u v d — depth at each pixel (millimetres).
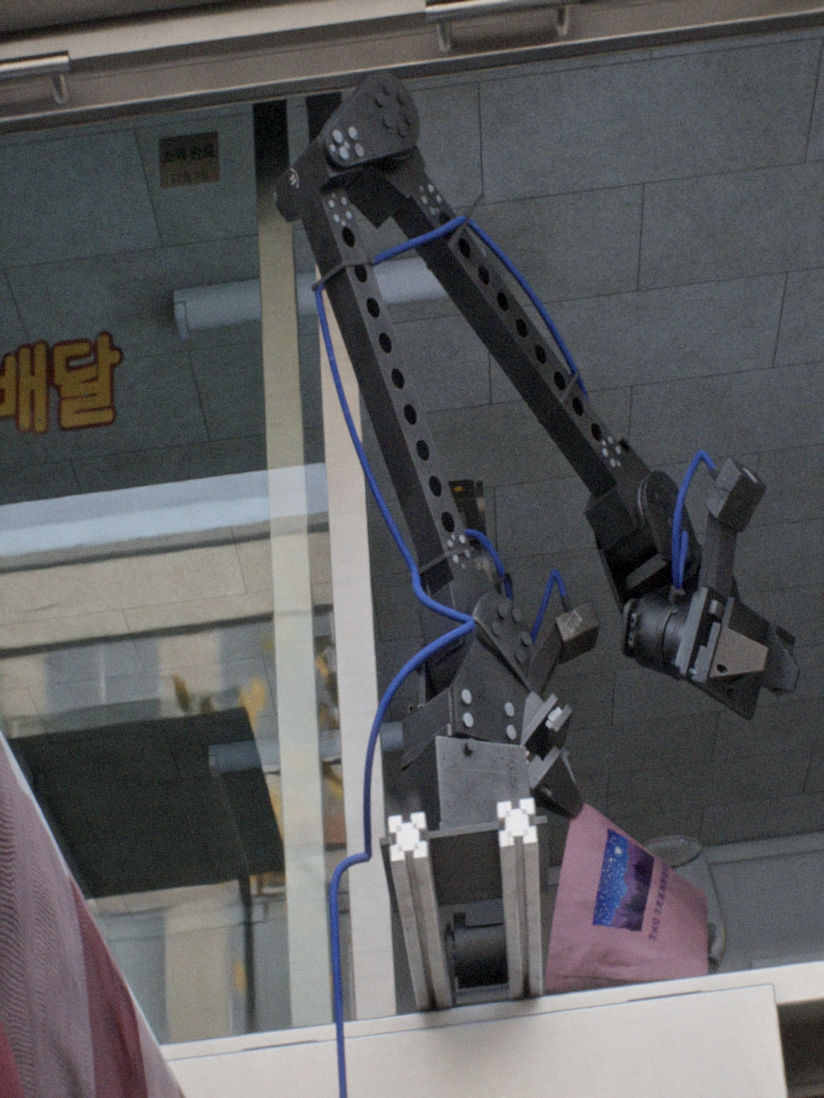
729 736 5883
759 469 4711
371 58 2460
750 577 5126
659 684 5564
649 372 4348
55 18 2500
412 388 1863
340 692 2354
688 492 4763
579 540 4893
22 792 314
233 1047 1928
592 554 4953
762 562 5070
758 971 1925
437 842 1699
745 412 4511
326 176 1852
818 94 3683
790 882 6504
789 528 4946
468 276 1960
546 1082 1886
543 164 3766
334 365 1866
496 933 2424
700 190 3872
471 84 3574
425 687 1835
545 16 2488
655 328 4221
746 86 3647
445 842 1701
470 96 3598
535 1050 1896
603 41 2453
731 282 4118
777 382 4427
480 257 1977
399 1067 1898
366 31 2496
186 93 2458
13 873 298
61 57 2411
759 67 3610
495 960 2421
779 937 6450
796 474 4746
